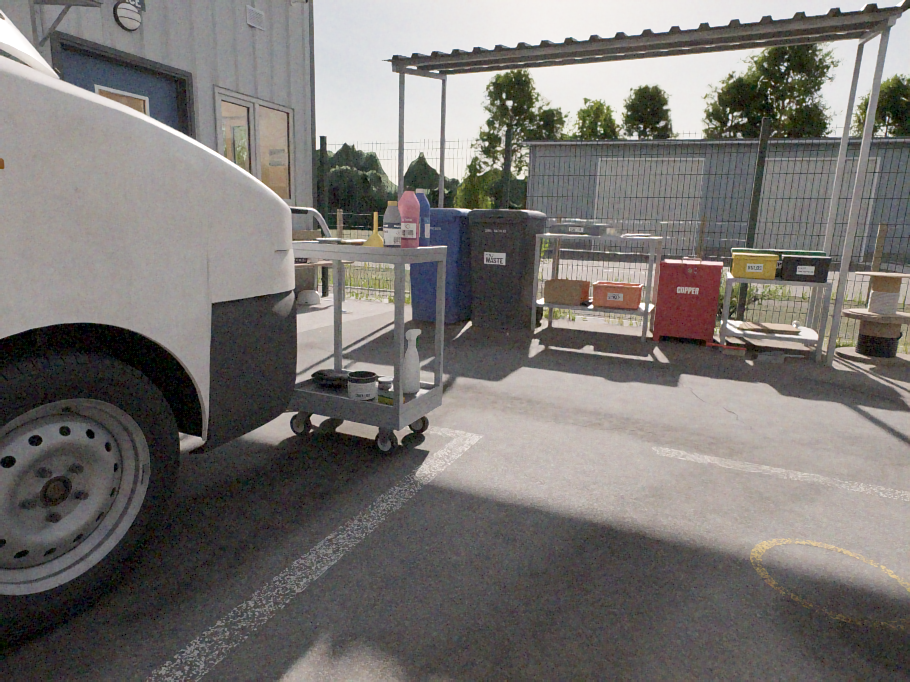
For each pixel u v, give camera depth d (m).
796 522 1.878
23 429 1.207
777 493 2.082
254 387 1.740
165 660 1.209
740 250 4.967
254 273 1.679
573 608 1.411
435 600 1.422
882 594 1.521
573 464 2.267
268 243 1.729
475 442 2.459
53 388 1.206
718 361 4.189
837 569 1.624
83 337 1.534
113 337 1.501
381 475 2.109
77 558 1.338
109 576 1.369
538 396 3.163
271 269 1.754
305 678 1.171
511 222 4.929
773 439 2.629
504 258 5.053
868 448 2.564
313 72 6.549
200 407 1.579
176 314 1.439
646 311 4.774
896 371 4.071
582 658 1.250
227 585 1.456
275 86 6.045
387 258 2.094
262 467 2.145
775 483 2.165
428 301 5.455
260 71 5.837
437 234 5.269
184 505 1.848
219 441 1.662
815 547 1.733
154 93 4.930
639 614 1.399
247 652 1.236
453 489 2.017
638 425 2.749
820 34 4.175
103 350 1.588
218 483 2.006
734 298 6.560
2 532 1.169
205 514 1.796
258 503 1.874
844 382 3.711
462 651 1.257
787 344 4.938
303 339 4.460
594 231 5.089
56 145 1.147
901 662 1.283
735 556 1.666
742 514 1.916
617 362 4.046
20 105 1.085
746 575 1.576
